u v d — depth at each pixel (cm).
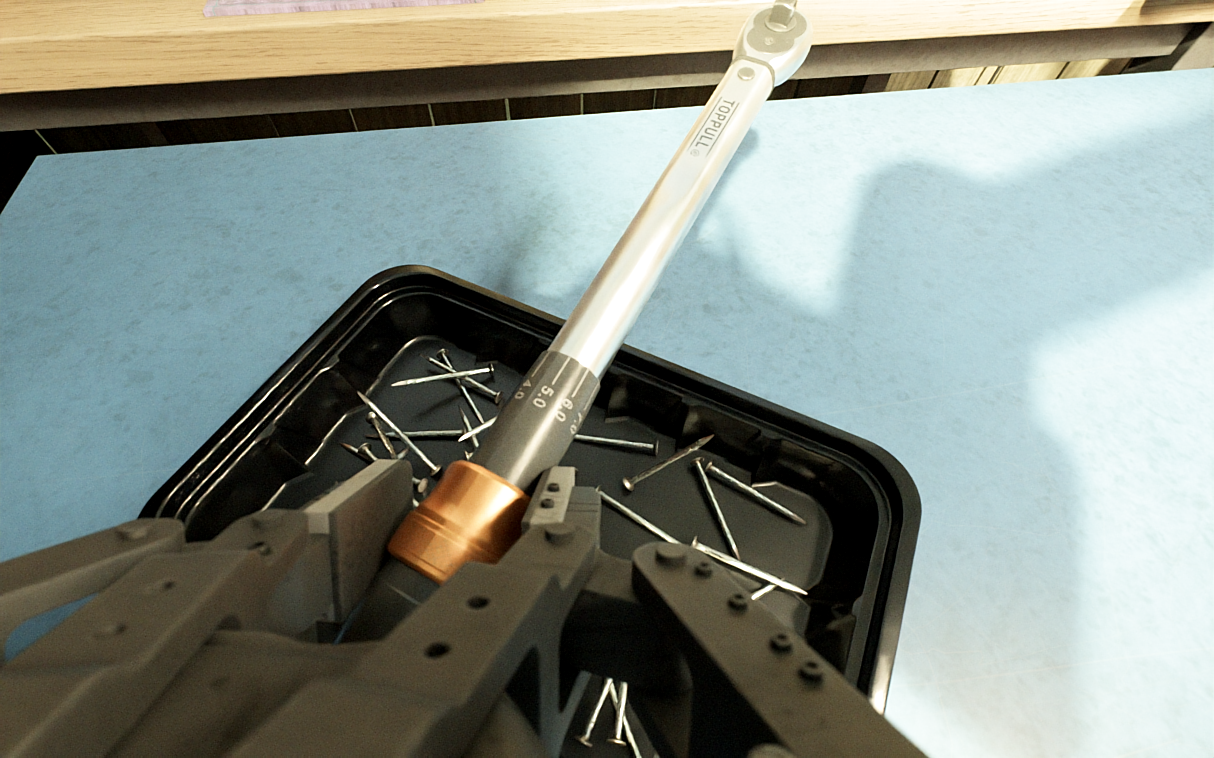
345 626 11.4
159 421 25.0
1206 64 55.1
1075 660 20.1
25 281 29.4
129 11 39.4
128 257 30.4
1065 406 26.0
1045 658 20.2
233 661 6.2
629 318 14.9
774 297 29.5
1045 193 34.4
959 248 31.7
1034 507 23.3
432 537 11.5
